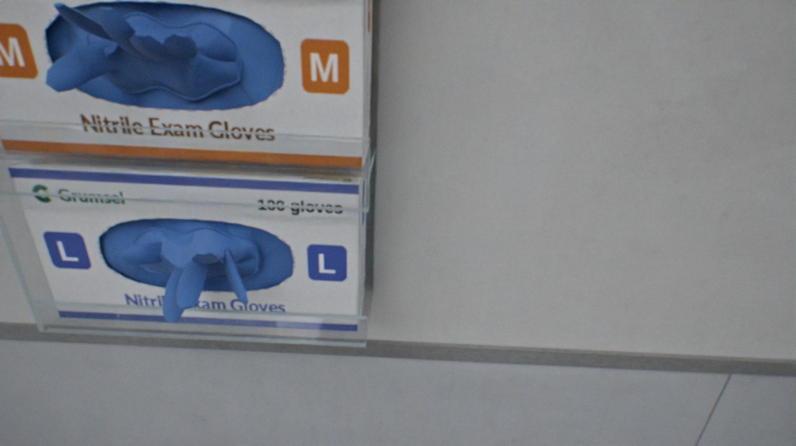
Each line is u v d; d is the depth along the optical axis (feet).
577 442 1.568
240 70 0.821
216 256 0.910
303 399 1.499
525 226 1.210
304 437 1.579
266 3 0.767
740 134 1.092
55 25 0.808
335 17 0.775
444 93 1.062
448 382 1.455
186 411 1.533
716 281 1.276
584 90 1.053
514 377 1.441
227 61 0.815
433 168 1.143
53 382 1.484
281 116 0.851
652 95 1.056
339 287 1.017
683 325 1.345
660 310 1.322
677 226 1.203
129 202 0.934
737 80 1.038
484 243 1.235
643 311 1.325
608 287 1.290
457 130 1.099
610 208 1.183
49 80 0.726
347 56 0.802
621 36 1.001
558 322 1.347
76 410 1.539
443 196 1.176
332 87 0.826
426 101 1.070
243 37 0.797
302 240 0.966
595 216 1.194
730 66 1.025
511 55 1.022
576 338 1.373
